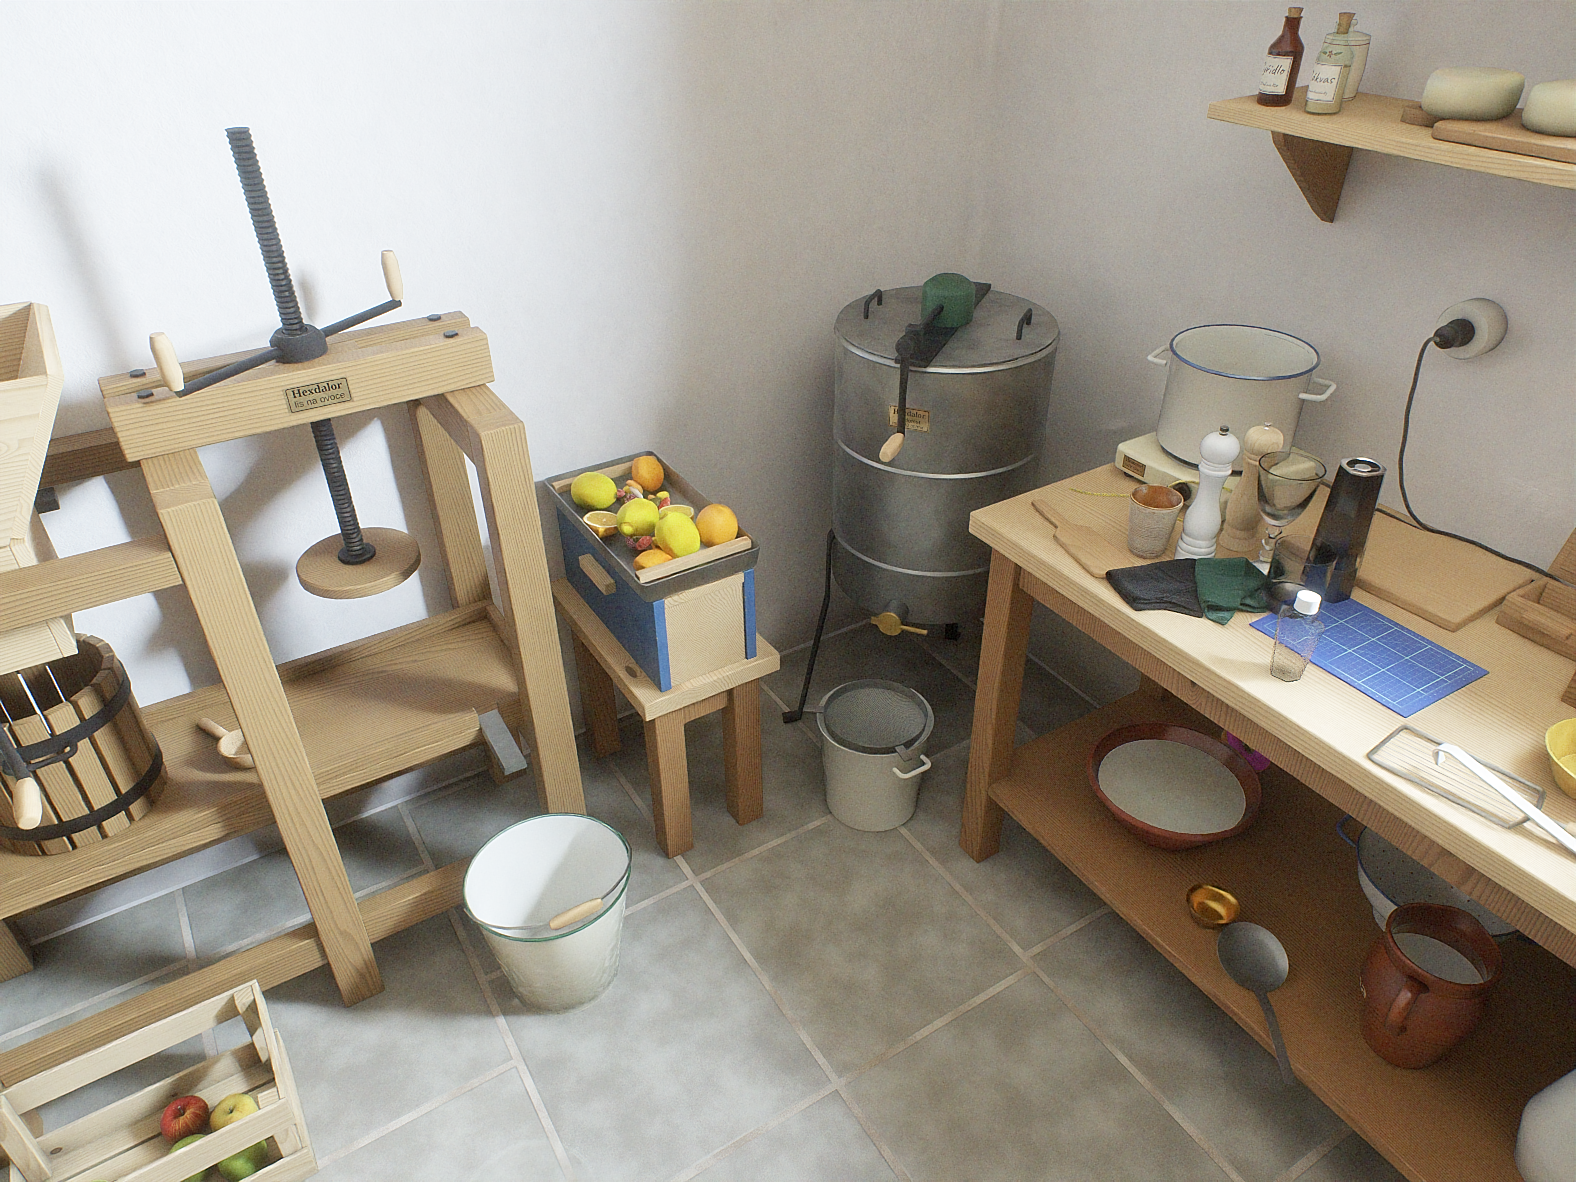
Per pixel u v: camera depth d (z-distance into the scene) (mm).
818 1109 1828
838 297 2401
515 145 1889
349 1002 1991
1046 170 2280
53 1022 1987
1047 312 2152
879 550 2210
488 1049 1925
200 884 2239
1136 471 1905
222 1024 1976
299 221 1769
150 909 2190
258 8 1612
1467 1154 1542
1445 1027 1542
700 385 2319
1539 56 1490
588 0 1842
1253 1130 1797
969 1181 1730
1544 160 1325
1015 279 2455
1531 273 1574
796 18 2049
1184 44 1926
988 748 2086
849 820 2328
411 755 1879
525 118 1877
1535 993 1752
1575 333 1551
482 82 1815
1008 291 2486
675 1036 1940
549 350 2100
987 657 1996
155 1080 1891
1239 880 1938
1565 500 1627
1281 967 1777
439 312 1955
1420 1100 1606
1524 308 1595
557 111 1899
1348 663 1500
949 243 2494
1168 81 1974
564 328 2095
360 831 2353
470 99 1817
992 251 2491
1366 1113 1589
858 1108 1830
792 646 2855
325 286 1835
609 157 1985
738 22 1995
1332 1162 1755
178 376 1462
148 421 1512
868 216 2342
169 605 1951
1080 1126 1802
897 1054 1908
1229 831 1881
